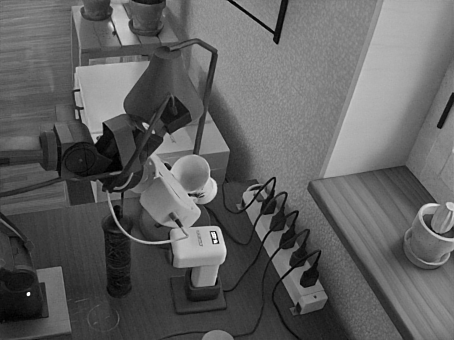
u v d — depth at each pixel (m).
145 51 1.568
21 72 2.764
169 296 0.923
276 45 1.071
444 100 0.905
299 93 1.008
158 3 1.566
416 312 0.750
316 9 0.900
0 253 0.708
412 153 1.017
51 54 2.961
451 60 0.870
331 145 0.927
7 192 0.614
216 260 0.817
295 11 0.973
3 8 3.418
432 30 0.807
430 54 0.847
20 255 0.746
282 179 1.133
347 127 0.901
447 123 0.892
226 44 1.338
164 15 1.890
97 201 1.192
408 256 0.832
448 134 0.893
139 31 1.563
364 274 0.819
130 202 1.094
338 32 0.846
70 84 2.730
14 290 0.746
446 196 0.934
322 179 0.969
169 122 0.708
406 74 0.860
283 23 1.026
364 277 0.820
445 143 0.904
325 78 0.909
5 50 2.939
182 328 0.874
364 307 0.879
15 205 1.988
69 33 3.203
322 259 1.006
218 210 1.116
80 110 1.332
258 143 1.230
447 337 0.717
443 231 0.789
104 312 0.873
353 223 0.887
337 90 0.878
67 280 0.911
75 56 1.822
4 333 0.788
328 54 0.887
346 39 0.828
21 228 0.987
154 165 0.774
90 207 1.064
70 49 3.036
